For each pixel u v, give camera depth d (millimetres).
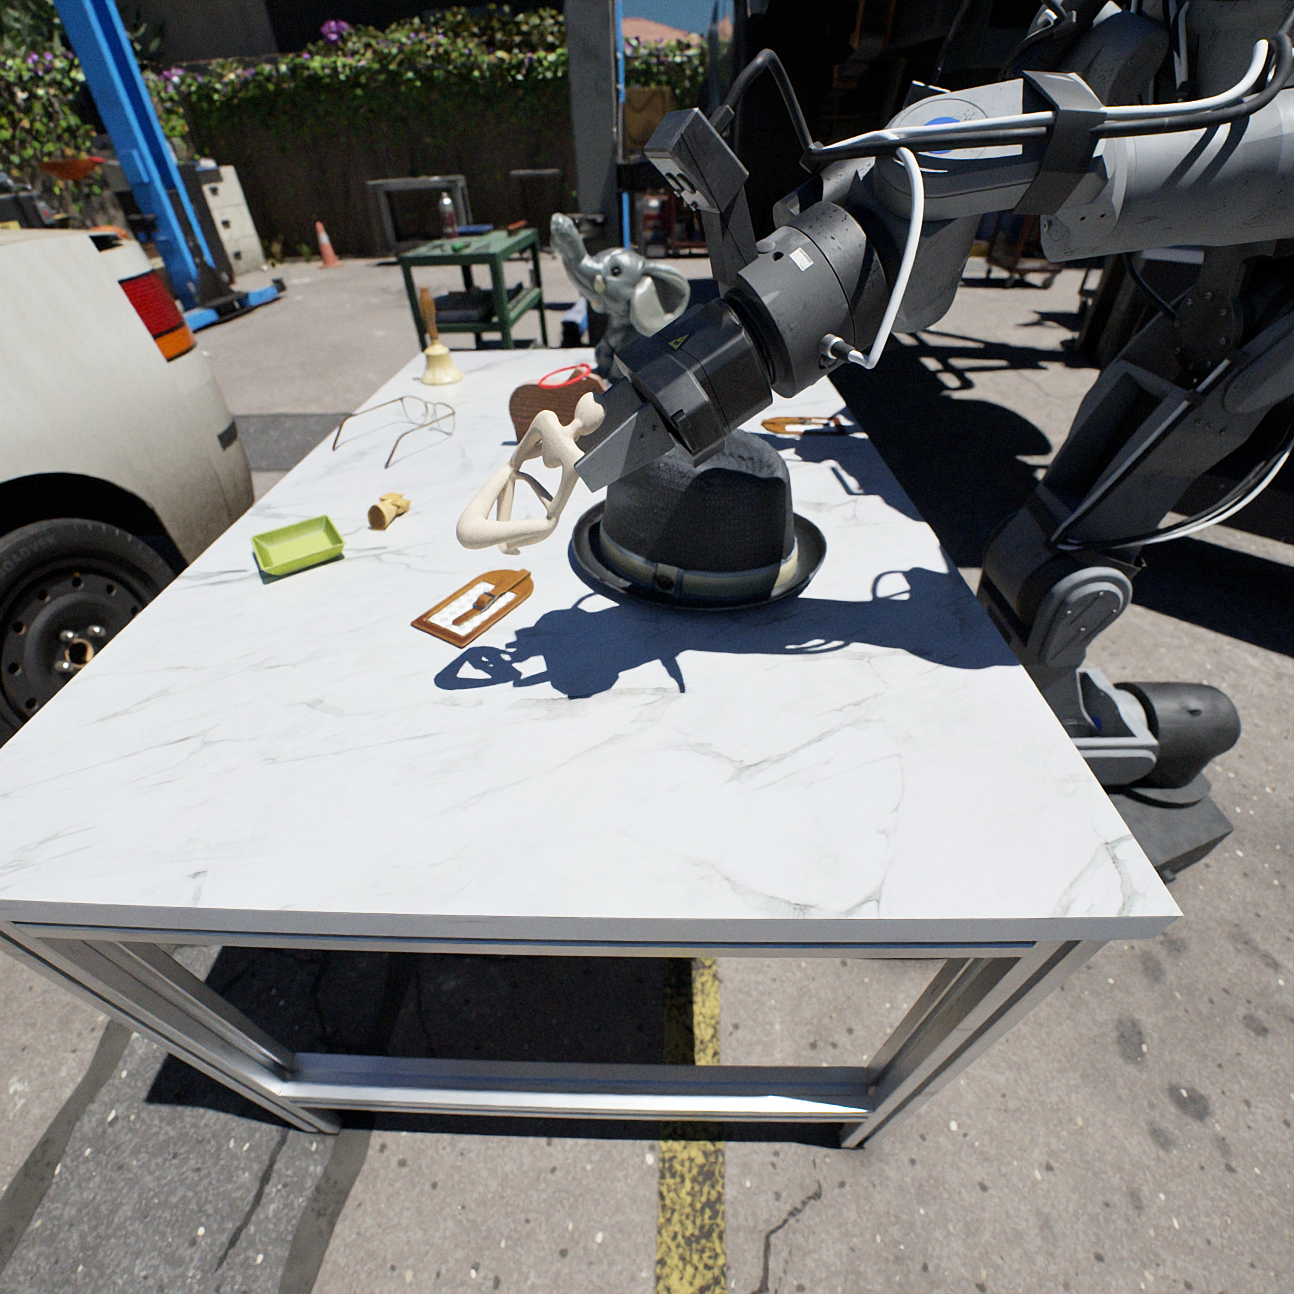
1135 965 1009
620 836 395
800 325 338
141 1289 731
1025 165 295
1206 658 1591
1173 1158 809
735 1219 783
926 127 300
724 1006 985
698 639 545
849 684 497
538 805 415
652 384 344
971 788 416
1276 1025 927
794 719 469
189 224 4839
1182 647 1627
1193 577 1879
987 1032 507
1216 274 608
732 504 538
